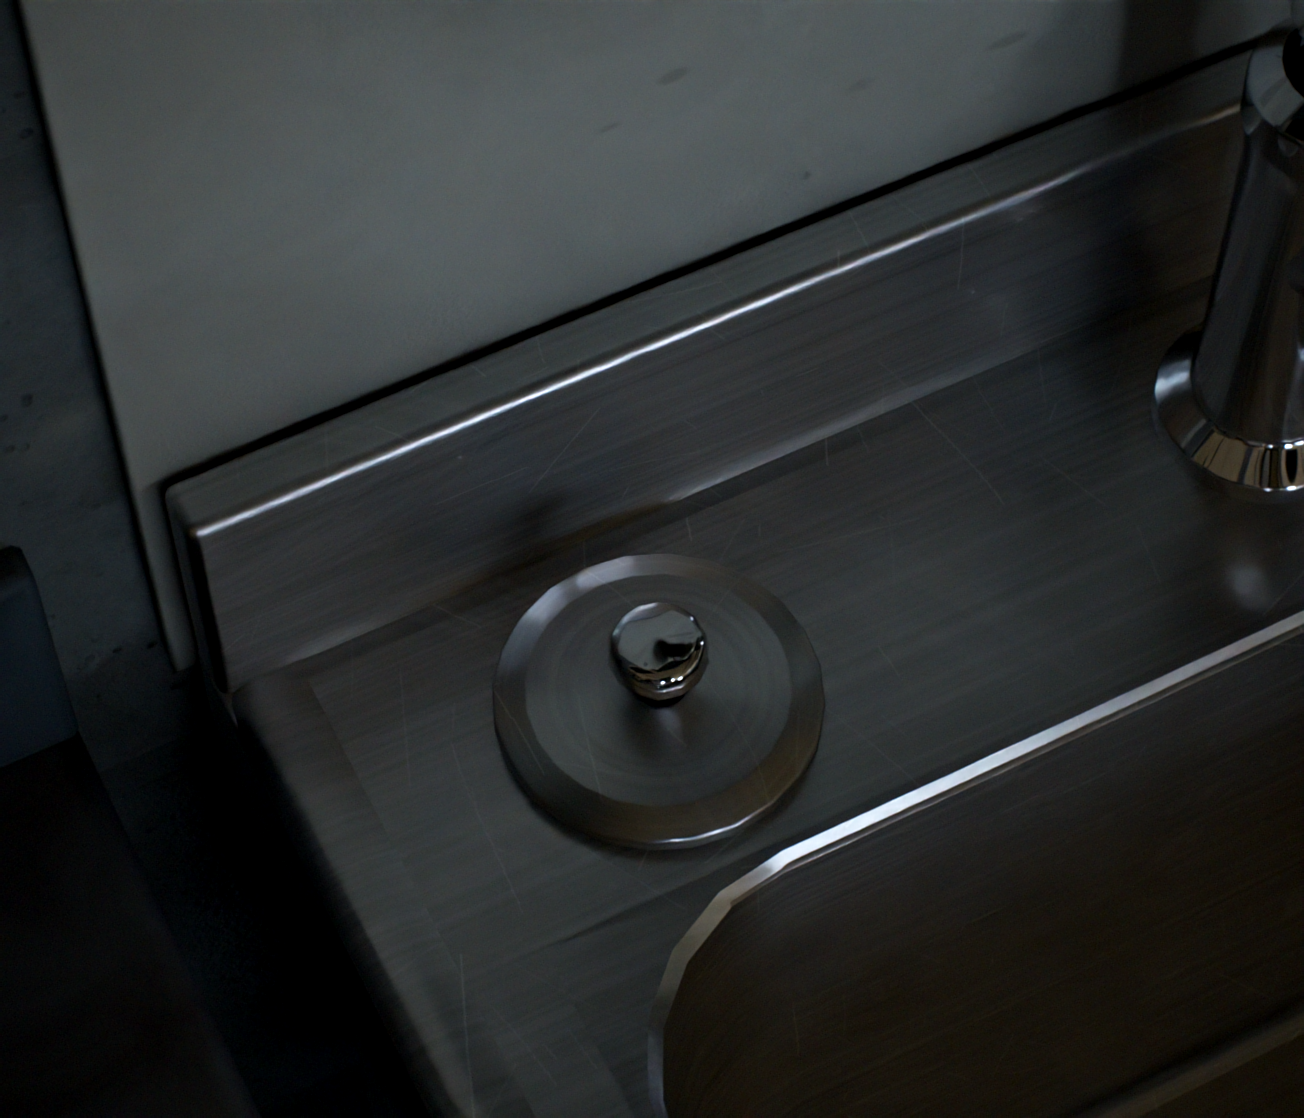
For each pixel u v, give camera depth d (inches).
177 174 22.24
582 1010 25.16
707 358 26.06
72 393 24.02
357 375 25.08
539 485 26.38
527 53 22.98
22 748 25.70
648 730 26.09
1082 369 28.32
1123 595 27.10
